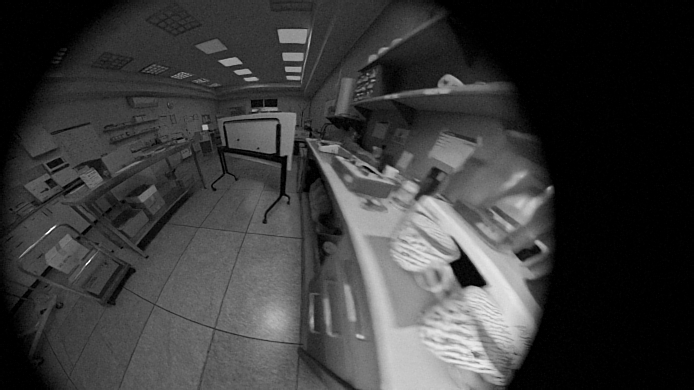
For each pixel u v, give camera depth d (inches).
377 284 6.27
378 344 4.23
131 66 38.92
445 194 13.86
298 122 225.01
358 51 30.87
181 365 21.04
